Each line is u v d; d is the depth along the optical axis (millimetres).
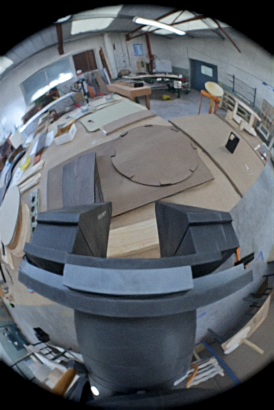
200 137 731
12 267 480
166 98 2215
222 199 575
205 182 594
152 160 638
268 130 1107
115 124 785
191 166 605
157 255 517
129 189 598
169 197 598
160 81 1925
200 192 596
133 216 580
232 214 1258
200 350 465
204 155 674
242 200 1301
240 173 622
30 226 573
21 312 697
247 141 743
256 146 730
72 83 1859
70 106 2695
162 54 1253
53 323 840
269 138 1299
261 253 1014
